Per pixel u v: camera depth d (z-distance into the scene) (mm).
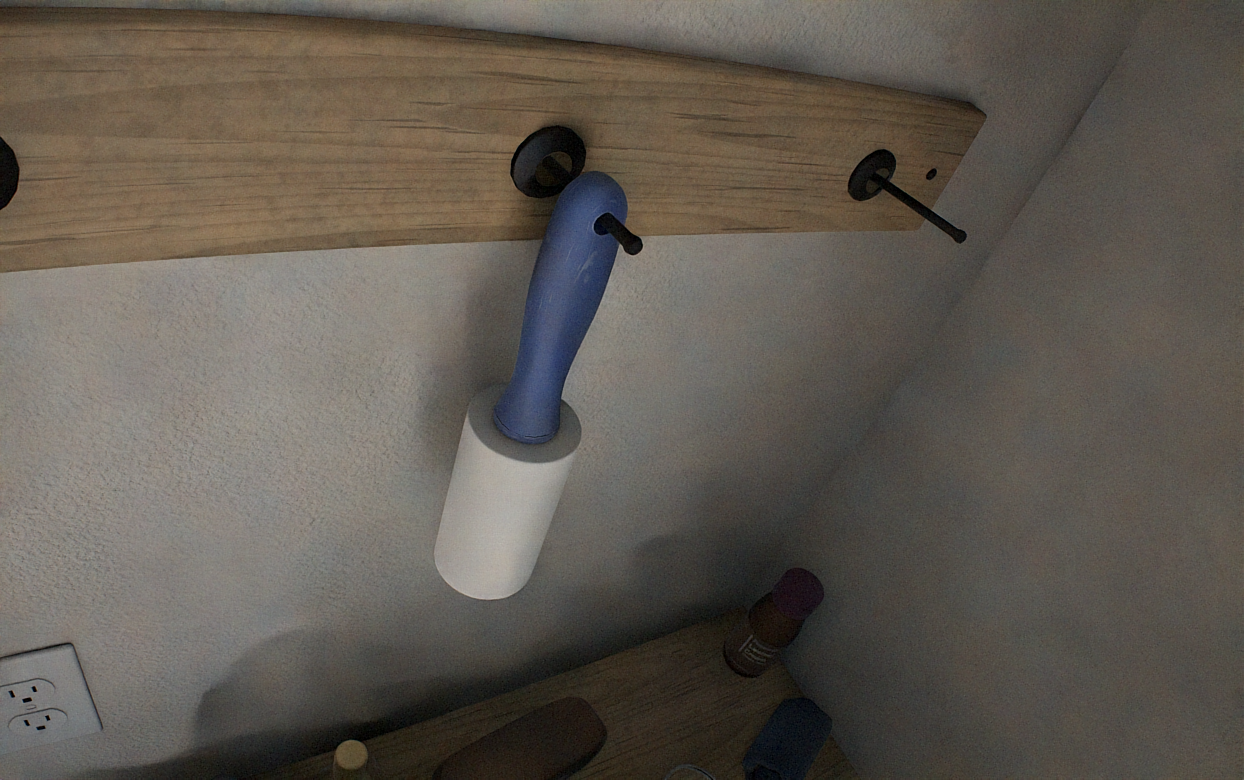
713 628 845
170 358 313
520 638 686
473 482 354
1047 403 592
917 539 707
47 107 207
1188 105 477
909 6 379
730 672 811
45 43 195
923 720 719
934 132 432
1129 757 554
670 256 426
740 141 364
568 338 321
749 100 348
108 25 203
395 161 283
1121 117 516
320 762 616
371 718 658
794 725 724
